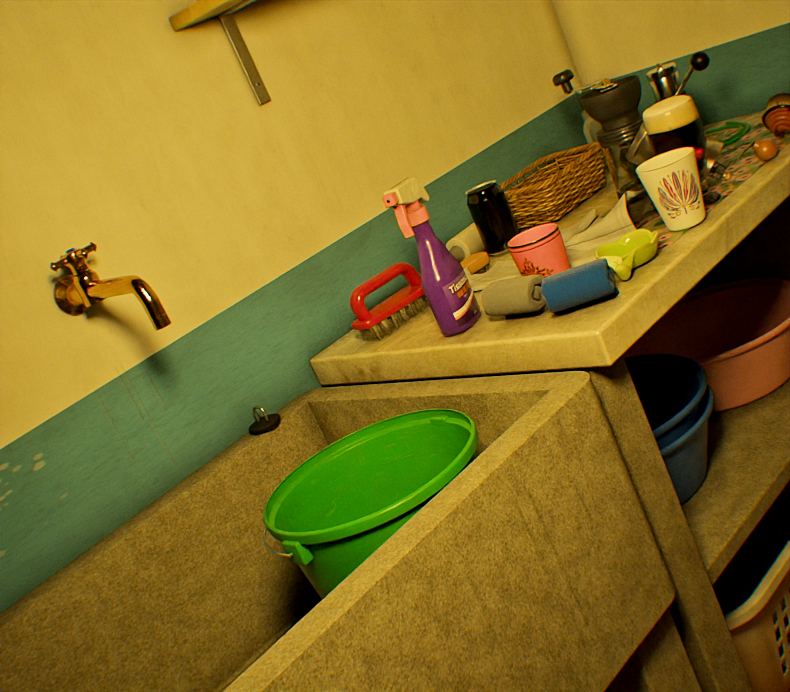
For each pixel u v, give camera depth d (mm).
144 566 1422
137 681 1403
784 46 1904
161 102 1543
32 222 1400
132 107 1511
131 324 1486
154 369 1505
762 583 1693
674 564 1394
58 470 1400
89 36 1474
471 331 1462
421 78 1904
